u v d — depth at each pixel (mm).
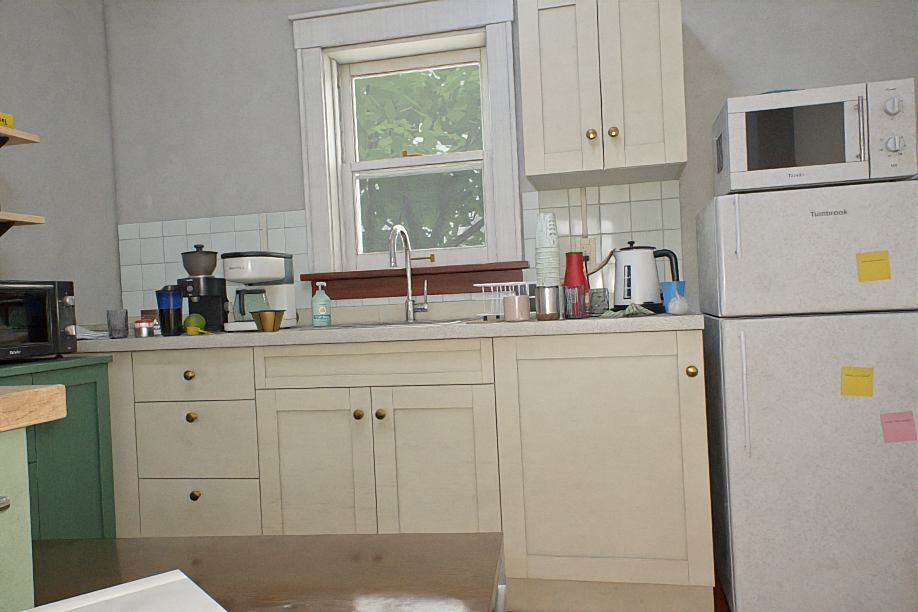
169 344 2415
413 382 2265
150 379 2467
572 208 2702
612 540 2149
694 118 2608
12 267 2589
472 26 2759
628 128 2306
